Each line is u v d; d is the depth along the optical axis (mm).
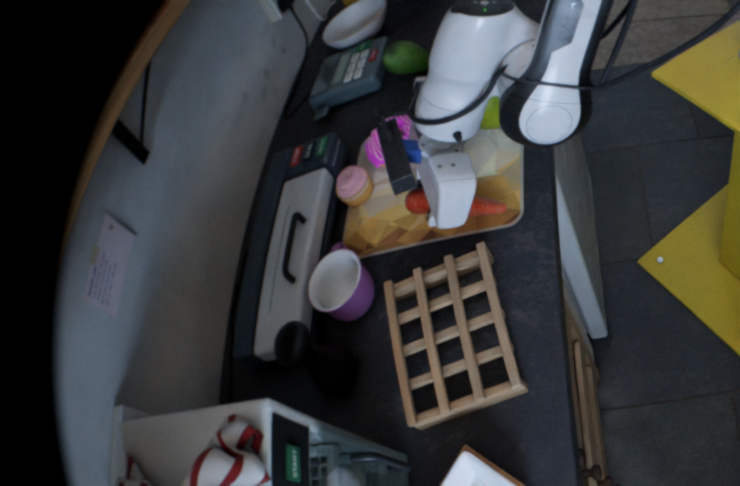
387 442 642
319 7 975
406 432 646
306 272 662
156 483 344
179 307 593
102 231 401
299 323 557
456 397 658
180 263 595
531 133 538
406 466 539
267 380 678
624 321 1650
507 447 635
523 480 622
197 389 625
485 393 627
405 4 955
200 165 631
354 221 753
